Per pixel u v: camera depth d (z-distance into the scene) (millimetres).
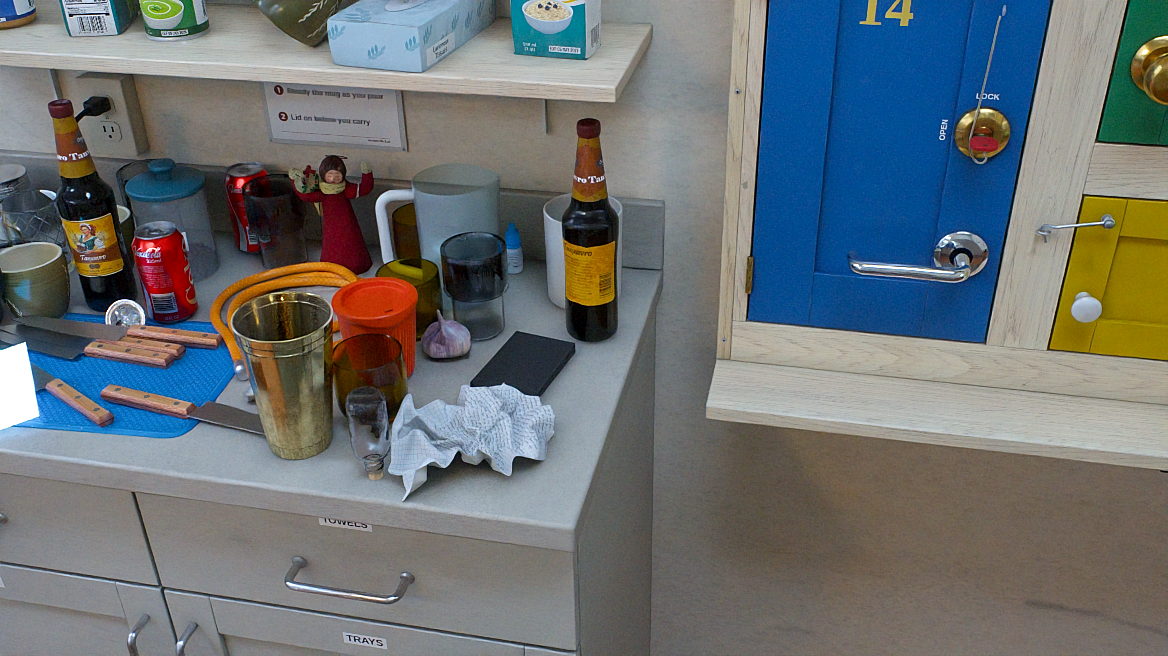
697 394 1651
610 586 1427
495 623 1247
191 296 1435
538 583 1201
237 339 1114
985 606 1739
